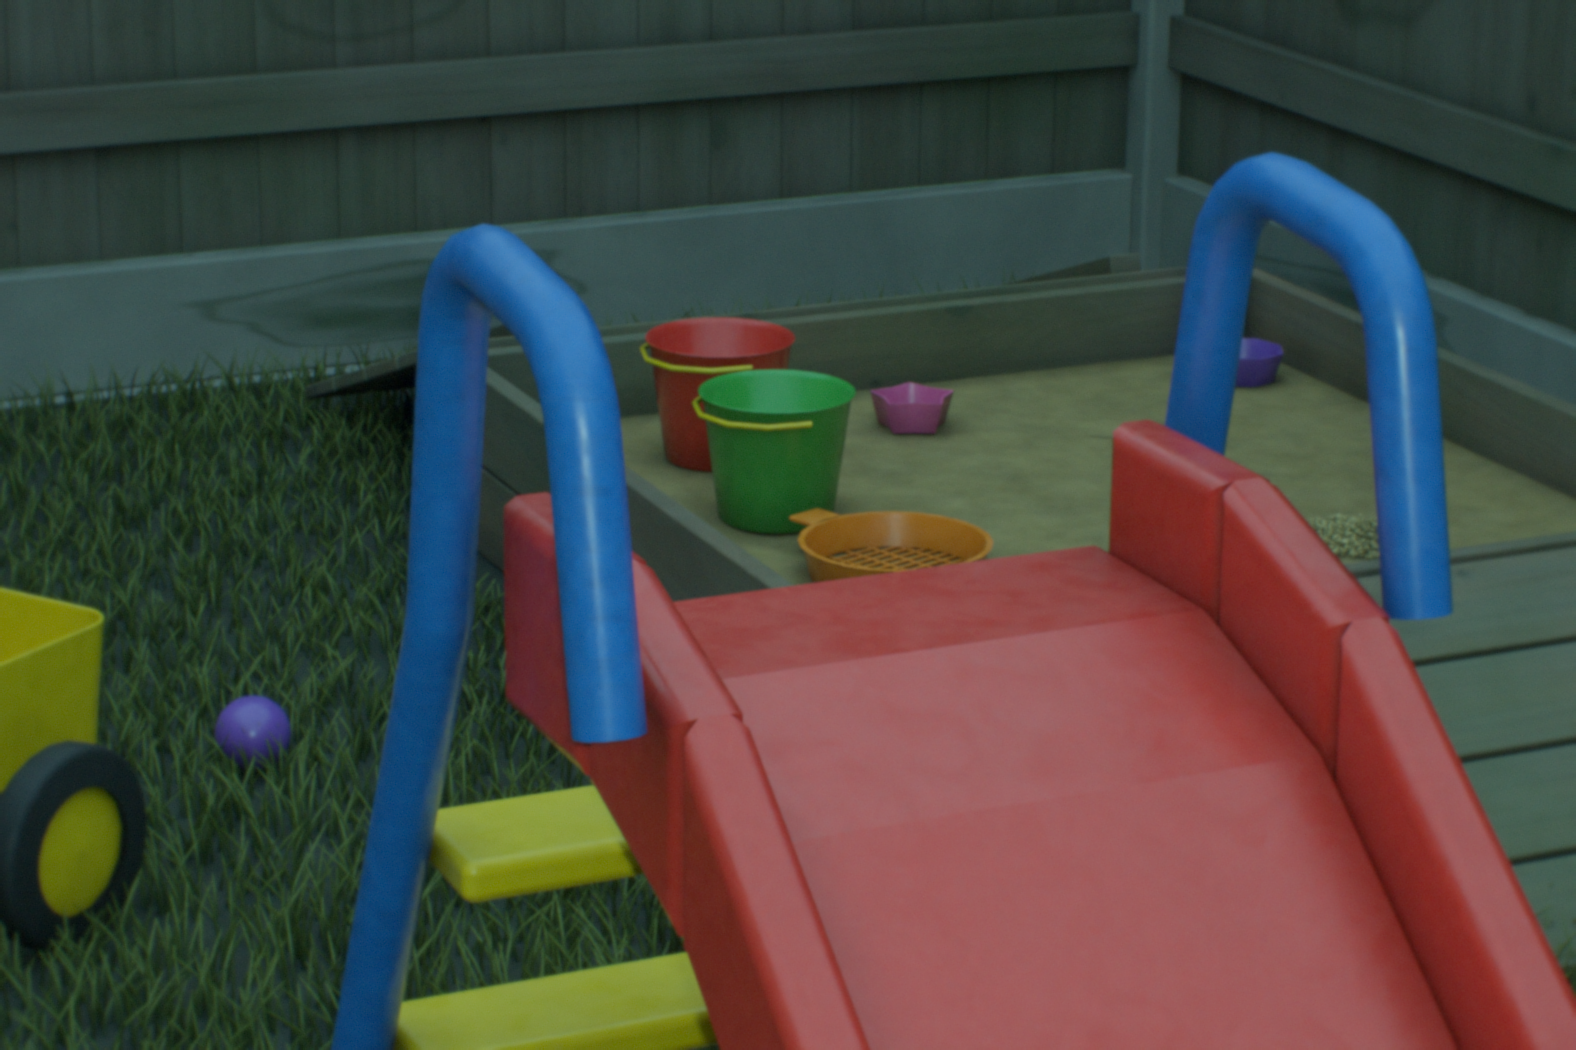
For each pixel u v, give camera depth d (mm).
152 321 4614
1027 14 5022
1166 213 5122
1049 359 4336
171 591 3901
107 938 3074
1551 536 3479
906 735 1905
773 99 4903
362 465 4298
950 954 1810
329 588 3889
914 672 1949
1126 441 2102
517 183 4787
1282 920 1873
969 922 1823
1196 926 1857
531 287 1790
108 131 4525
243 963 3030
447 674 2007
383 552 4008
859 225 4981
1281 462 4008
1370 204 1973
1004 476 3947
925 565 3646
